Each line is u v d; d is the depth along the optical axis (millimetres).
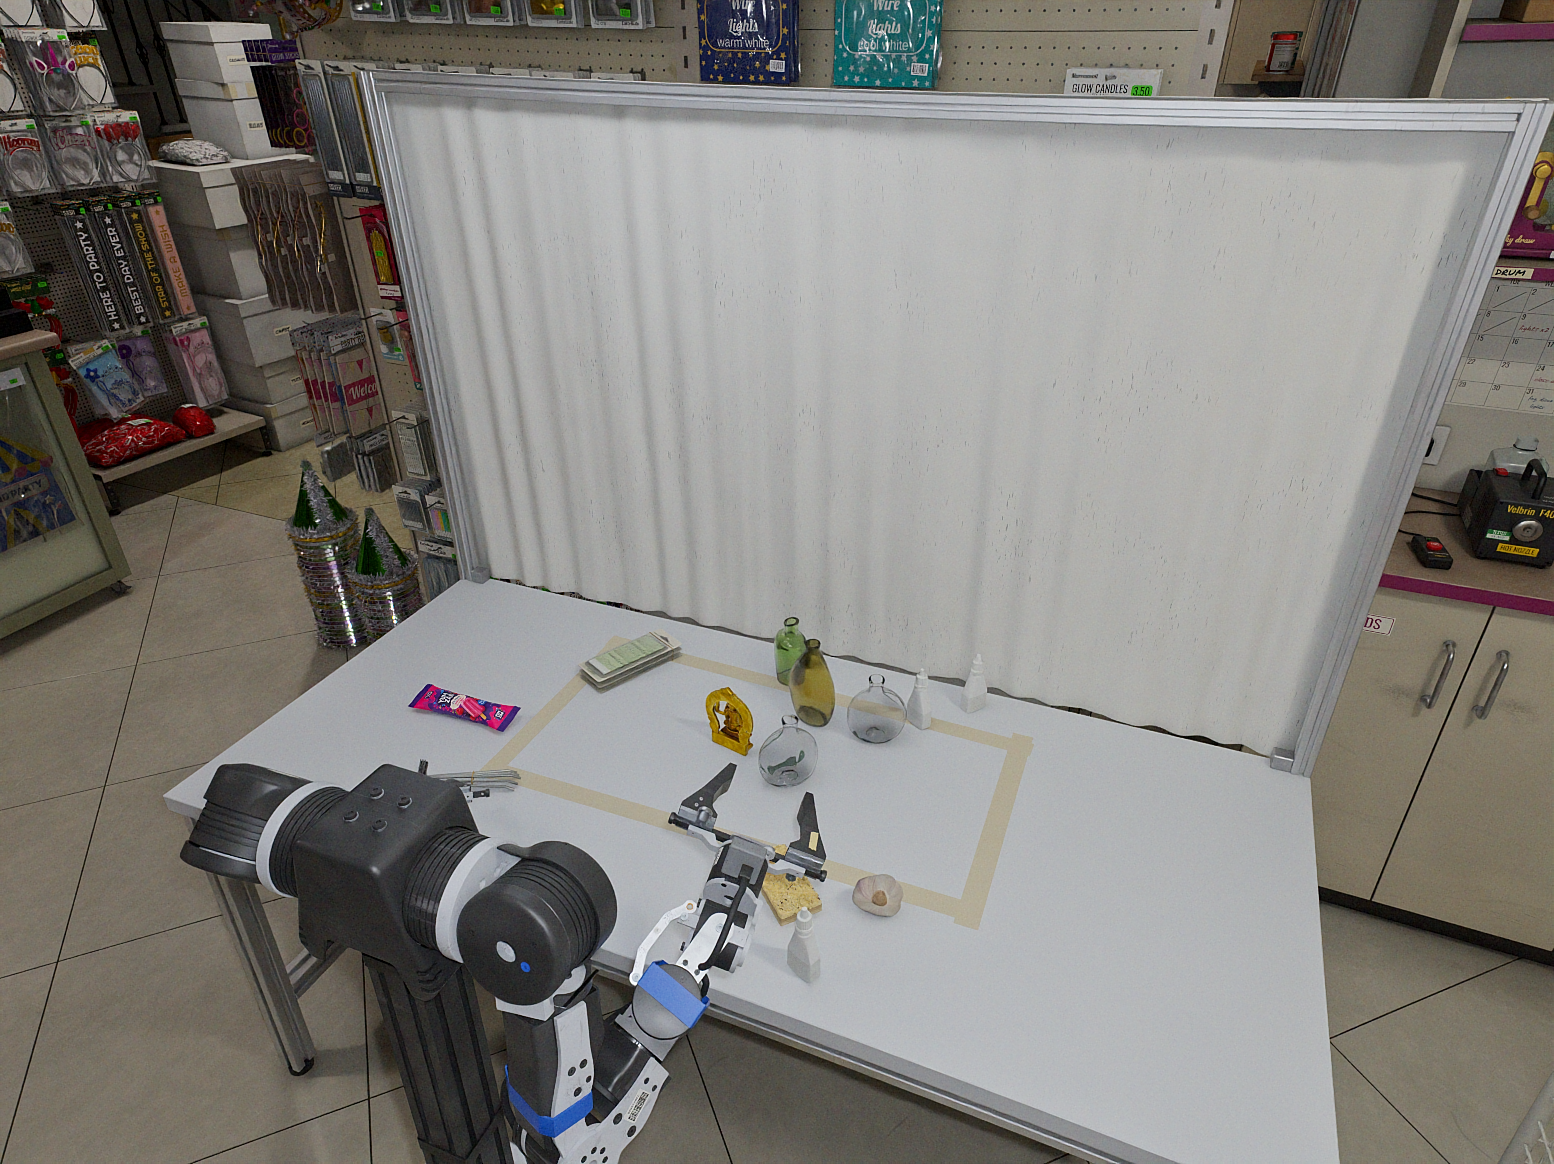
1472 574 1871
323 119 2280
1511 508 1852
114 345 4084
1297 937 1380
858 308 1610
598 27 1999
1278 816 1578
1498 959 2229
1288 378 1421
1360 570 1465
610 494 1992
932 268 1528
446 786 885
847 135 1487
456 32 2194
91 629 3364
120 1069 2012
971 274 1518
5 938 2288
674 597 2051
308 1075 1991
